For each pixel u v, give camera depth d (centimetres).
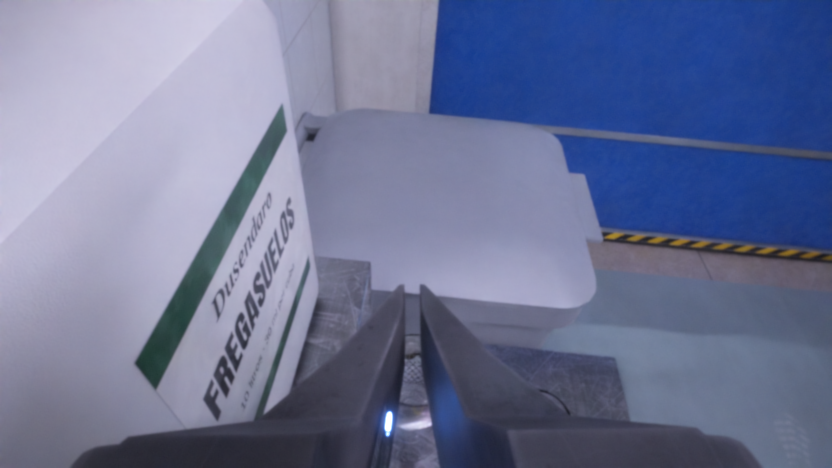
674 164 170.8
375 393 8.0
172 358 16.8
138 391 15.0
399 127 87.2
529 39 141.3
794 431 146.1
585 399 59.1
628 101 153.4
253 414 26.5
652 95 151.2
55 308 11.2
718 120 155.8
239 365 23.5
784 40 135.6
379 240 66.6
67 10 18.7
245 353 24.2
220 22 19.7
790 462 139.1
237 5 21.2
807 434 145.6
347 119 88.9
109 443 14.2
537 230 69.6
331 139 84.3
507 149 84.2
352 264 45.2
